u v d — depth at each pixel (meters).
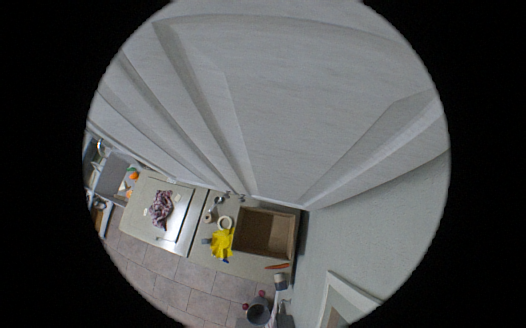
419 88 0.093
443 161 0.201
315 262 0.721
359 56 0.090
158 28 0.092
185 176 0.565
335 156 0.200
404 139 0.142
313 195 0.429
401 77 0.092
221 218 1.164
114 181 1.579
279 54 0.101
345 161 0.212
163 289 1.694
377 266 0.306
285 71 0.110
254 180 0.405
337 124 0.145
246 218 1.181
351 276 0.395
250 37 0.095
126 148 0.409
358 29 0.072
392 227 0.297
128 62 0.130
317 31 0.083
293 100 0.131
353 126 0.142
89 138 1.533
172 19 0.086
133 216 1.169
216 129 0.213
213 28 0.093
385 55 0.084
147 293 1.652
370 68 0.094
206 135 0.224
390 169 0.196
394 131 0.141
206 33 0.097
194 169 0.451
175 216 1.174
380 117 0.126
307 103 0.130
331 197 0.385
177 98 0.159
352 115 0.130
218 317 1.589
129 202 1.233
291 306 0.925
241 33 0.094
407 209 0.267
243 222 1.170
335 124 0.146
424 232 0.211
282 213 0.977
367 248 0.363
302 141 0.185
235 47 0.102
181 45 0.108
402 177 0.300
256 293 1.705
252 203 1.228
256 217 1.183
